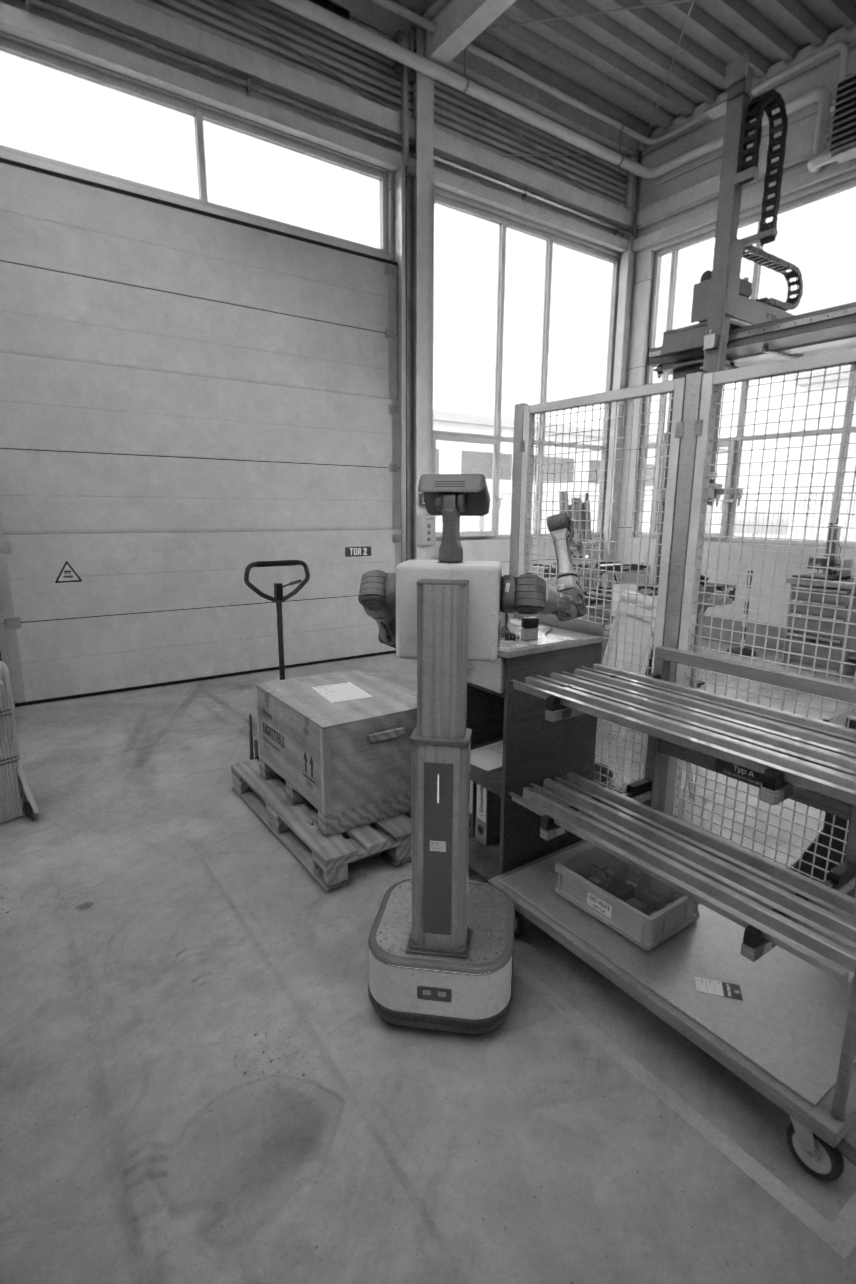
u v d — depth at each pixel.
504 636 2.402
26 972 2.149
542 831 2.114
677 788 2.476
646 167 7.426
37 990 2.070
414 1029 1.929
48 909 2.484
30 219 4.544
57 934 2.340
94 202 4.741
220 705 5.038
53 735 4.352
